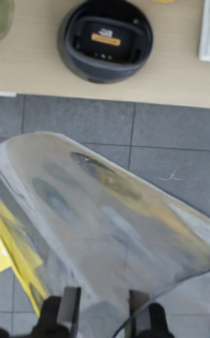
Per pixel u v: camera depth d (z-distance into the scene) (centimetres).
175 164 168.4
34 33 67.0
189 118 165.5
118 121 161.5
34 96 154.9
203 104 73.7
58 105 156.9
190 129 166.4
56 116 157.5
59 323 19.3
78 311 21.6
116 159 164.3
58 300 22.2
